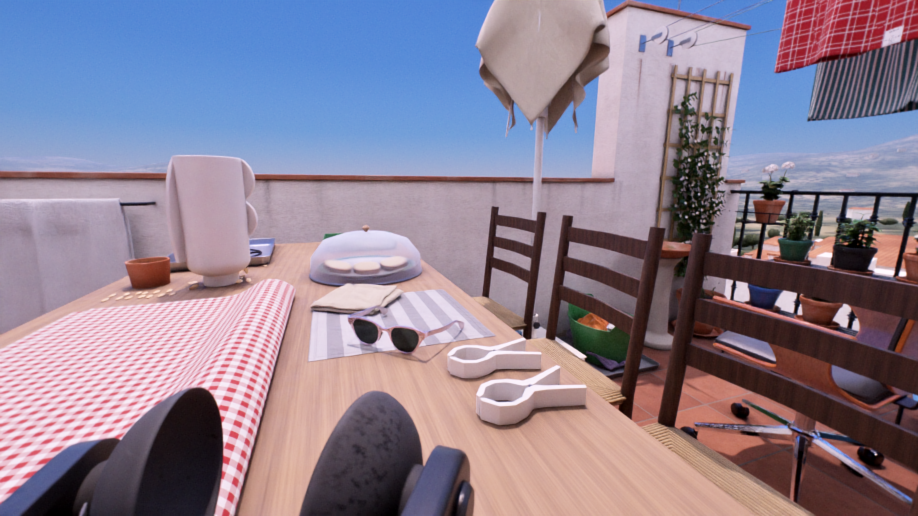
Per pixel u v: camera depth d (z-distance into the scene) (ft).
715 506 0.895
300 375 1.502
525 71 5.250
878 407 3.161
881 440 1.719
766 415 4.529
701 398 5.518
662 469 1.011
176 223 2.612
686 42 6.902
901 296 1.676
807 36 4.685
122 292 2.639
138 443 0.218
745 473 2.226
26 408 1.227
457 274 6.642
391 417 0.249
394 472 0.226
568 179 6.993
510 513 0.874
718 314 2.388
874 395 3.204
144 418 0.236
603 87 7.507
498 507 0.890
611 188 7.421
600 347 6.322
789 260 6.556
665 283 7.110
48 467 0.224
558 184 6.998
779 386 2.109
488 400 1.210
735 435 4.703
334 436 0.220
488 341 1.835
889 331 3.959
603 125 7.567
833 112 4.969
